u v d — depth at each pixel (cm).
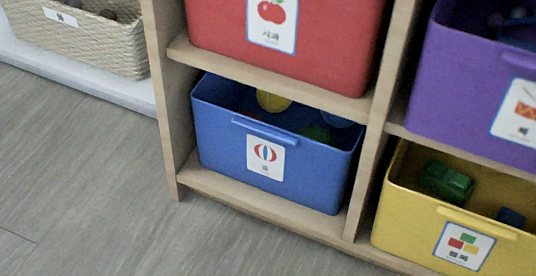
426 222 82.1
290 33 72.4
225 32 77.1
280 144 87.5
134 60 109.2
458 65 62.5
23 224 102.0
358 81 73.5
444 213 77.4
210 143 95.0
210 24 77.2
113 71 114.2
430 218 81.1
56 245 99.5
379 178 97.5
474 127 67.5
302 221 94.5
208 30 78.1
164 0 76.7
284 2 69.4
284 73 77.8
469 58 61.3
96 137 114.7
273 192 97.3
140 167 110.4
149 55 81.2
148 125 117.0
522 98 61.9
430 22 60.9
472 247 81.6
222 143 93.6
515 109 63.3
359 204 84.7
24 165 110.0
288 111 109.1
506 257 80.1
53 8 107.8
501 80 61.5
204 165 100.4
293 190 94.5
